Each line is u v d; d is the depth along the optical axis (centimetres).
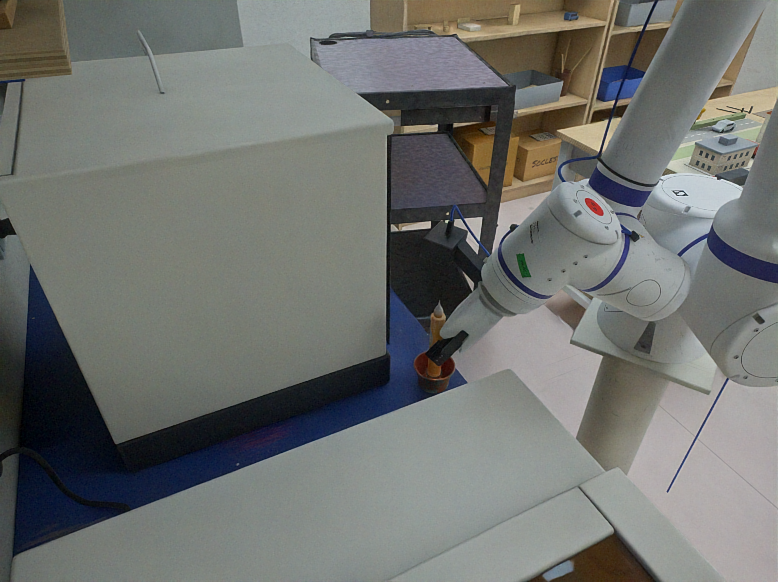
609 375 110.6
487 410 72.0
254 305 72.7
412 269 237.5
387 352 90.8
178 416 77.4
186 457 82.2
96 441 84.4
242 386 79.7
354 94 74.3
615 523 57.4
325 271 74.9
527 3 299.0
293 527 58.8
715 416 199.7
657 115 71.8
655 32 333.0
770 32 432.5
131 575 54.7
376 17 260.1
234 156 60.5
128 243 60.6
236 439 84.9
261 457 82.3
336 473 64.1
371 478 63.6
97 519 74.3
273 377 81.4
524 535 56.1
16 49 40.0
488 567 53.5
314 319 78.8
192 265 65.5
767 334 70.4
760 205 66.7
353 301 80.2
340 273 76.2
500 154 173.9
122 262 61.5
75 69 81.0
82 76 78.4
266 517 59.7
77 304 61.9
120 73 80.0
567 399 205.0
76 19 138.8
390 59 185.6
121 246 60.5
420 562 56.0
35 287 115.2
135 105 69.3
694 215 83.9
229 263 67.6
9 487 76.1
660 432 193.5
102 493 77.4
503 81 167.6
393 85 162.9
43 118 65.1
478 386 75.4
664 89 70.3
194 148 59.0
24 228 55.2
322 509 60.5
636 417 112.0
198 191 60.9
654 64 71.4
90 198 56.3
